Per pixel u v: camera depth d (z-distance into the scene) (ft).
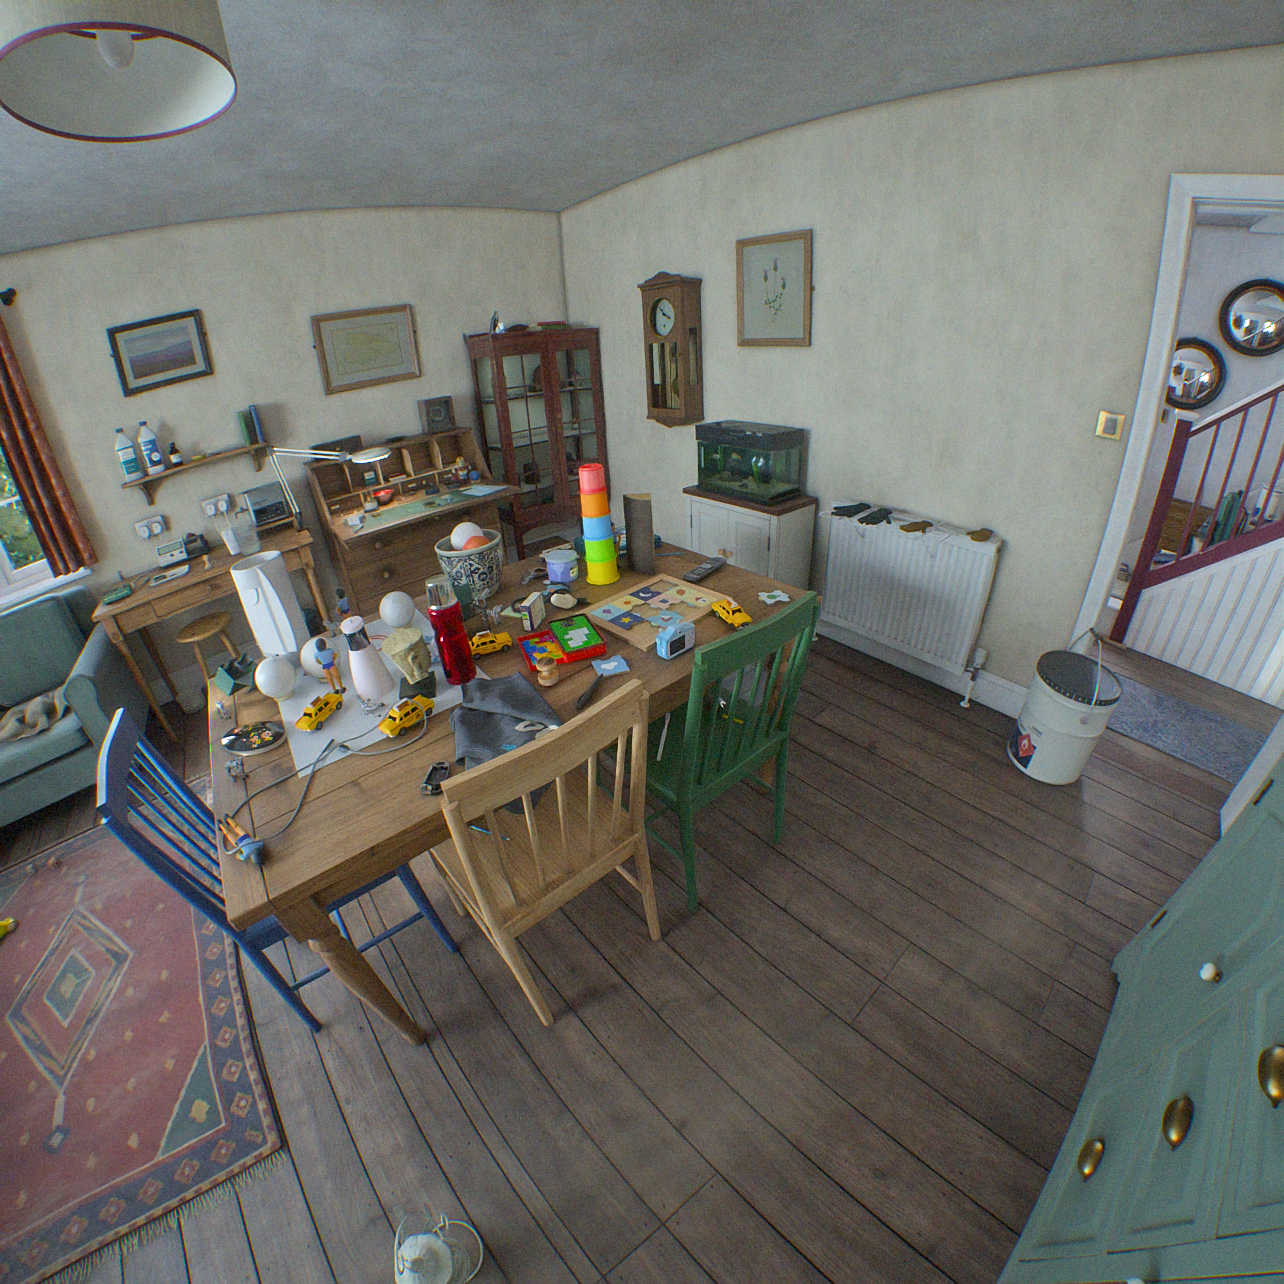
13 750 4.617
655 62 4.005
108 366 5.712
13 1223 1.710
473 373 9.845
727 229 7.099
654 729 4.737
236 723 3.431
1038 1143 2.487
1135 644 7.771
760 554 7.980
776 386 7.758
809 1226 2.355
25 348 4.771
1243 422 5.258
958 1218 2.216
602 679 3.749
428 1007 3.841
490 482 9.474
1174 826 4.586
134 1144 2.419
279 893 2.200
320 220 6.936
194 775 6.336
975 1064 3.097
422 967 4.171
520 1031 3.696
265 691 3.497
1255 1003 1.429
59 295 4.826
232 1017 3.512
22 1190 1.898
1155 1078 1.828
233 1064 3.155
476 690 3.576
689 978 4.077
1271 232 5.038
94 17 1.044
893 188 5.102
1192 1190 1.107
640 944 4.391
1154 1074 1.864
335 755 3.109
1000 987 3.591
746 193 6.568
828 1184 2.571
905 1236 2.195
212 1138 2.615
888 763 6.149
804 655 4.110
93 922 4.082
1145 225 3.386
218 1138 2.626
